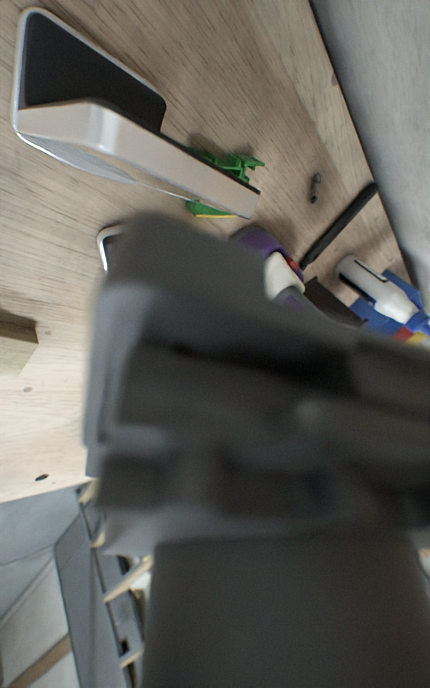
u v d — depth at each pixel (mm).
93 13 153
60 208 208
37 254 221
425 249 493
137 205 234
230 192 114
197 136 222
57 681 3182
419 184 332
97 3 151
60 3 145
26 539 2774
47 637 3430
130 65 175
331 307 418
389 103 254
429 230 417
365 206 392
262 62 210
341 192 348
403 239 530
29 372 295
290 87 232
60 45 141
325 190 332
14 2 138
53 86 148
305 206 333
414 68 206
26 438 364
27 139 166
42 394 325
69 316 273
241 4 181
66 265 238
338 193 347
